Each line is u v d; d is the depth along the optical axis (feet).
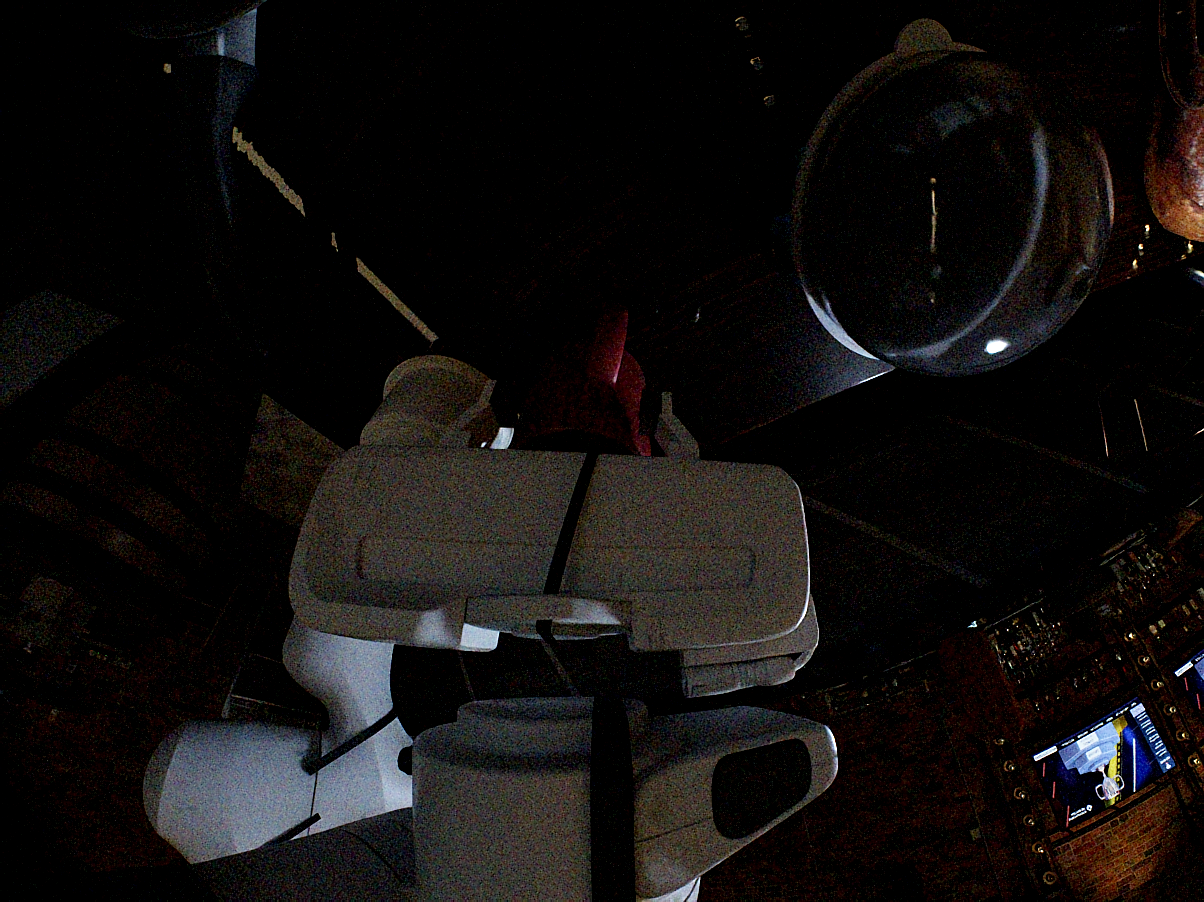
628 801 0.183
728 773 0.233
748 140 0.410
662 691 4.321
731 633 0.349
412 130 0.278
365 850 0.182
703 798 0.219
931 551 3.840
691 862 0.186
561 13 0.218
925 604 3.555
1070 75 0.250
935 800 7.739
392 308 0.481
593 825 0.168
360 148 0.264
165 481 1.195
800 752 0.260
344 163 0.268
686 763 0.227
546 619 0.267
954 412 4.666
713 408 0.872
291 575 0.213
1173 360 1.933
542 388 0.539
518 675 5.455
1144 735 4.922
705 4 0.238
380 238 0.381
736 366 0.783
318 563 0.233
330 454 0.862
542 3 0.201
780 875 8.115
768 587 0.384
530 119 0.326
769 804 0.231
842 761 9.746
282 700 9.207
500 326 0.585
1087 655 7.645
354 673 0.667
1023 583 2.557
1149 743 4.711
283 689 9.483
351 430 0.646
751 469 0.460
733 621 0.354
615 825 0.172
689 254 0.560
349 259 0.382
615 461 0.408
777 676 0.375
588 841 0.166
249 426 2.132
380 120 0.247
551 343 0.644
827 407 4.873
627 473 0.403
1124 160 0.353
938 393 4.980
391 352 0.545
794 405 0.911
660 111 0.358
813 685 3.428
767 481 0.456
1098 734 5.777
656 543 0.374
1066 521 3.145
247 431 2.107
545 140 0.357
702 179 0.455
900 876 6.367
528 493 0.356
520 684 5.326
